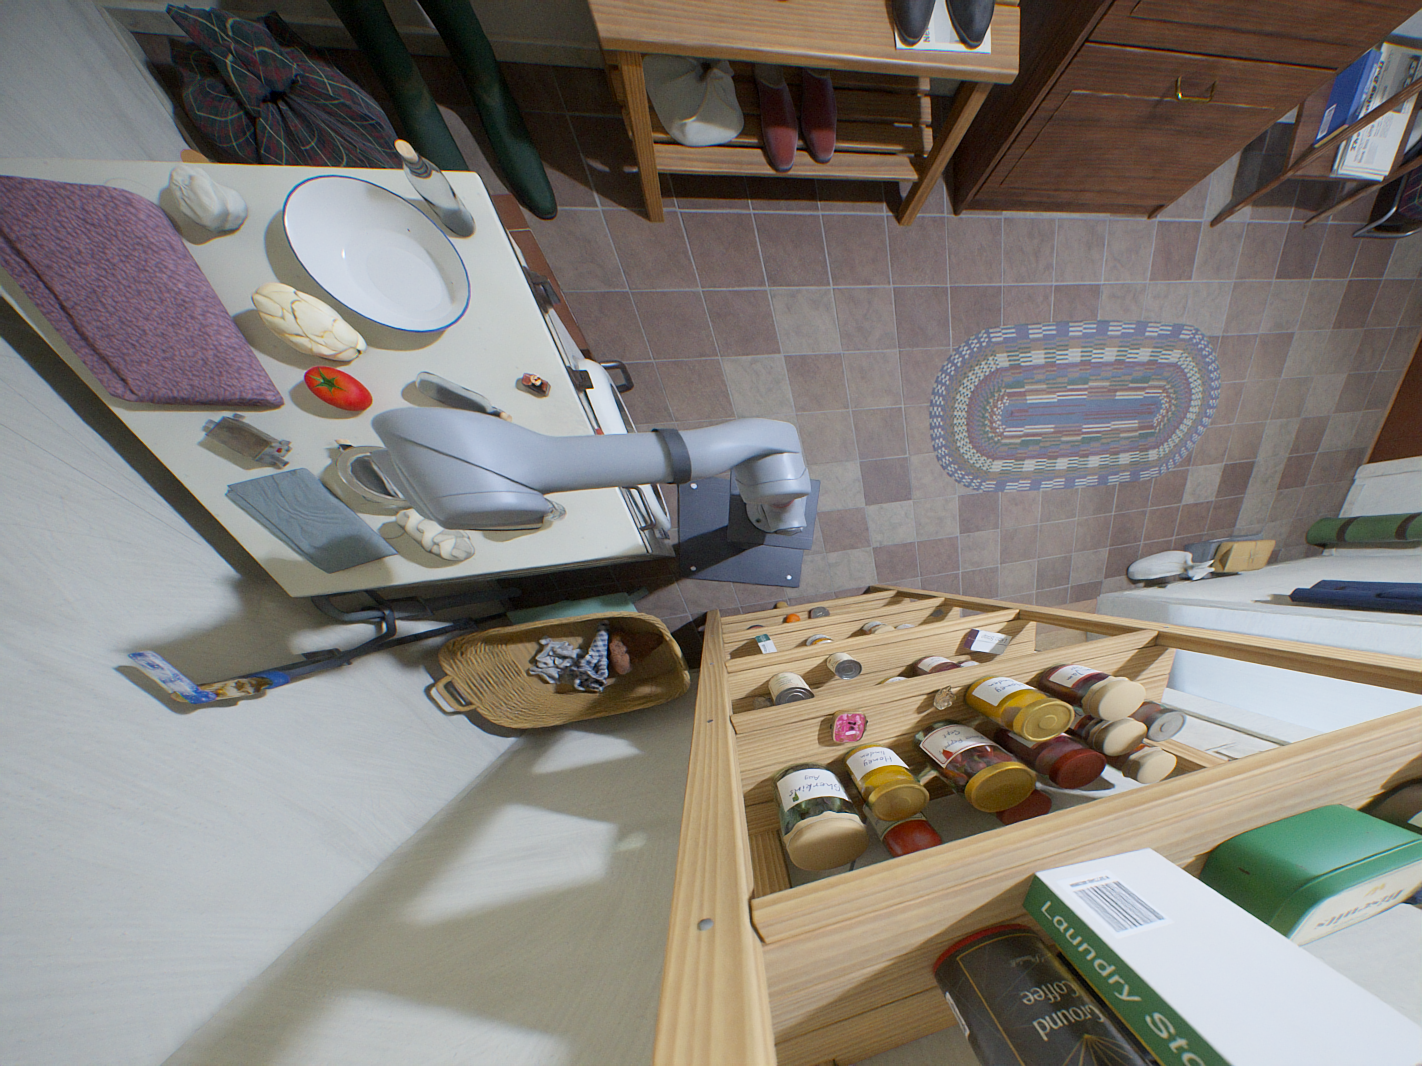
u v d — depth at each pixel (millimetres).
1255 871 295
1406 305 1767
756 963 201
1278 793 302
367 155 864
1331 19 843
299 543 608
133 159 730
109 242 436
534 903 580
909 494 1607
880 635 828
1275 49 890
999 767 450
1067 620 771
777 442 326
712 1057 160
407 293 524
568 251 1080
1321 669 451
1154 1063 266
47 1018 381
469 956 509
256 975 521
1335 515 2253
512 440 243
